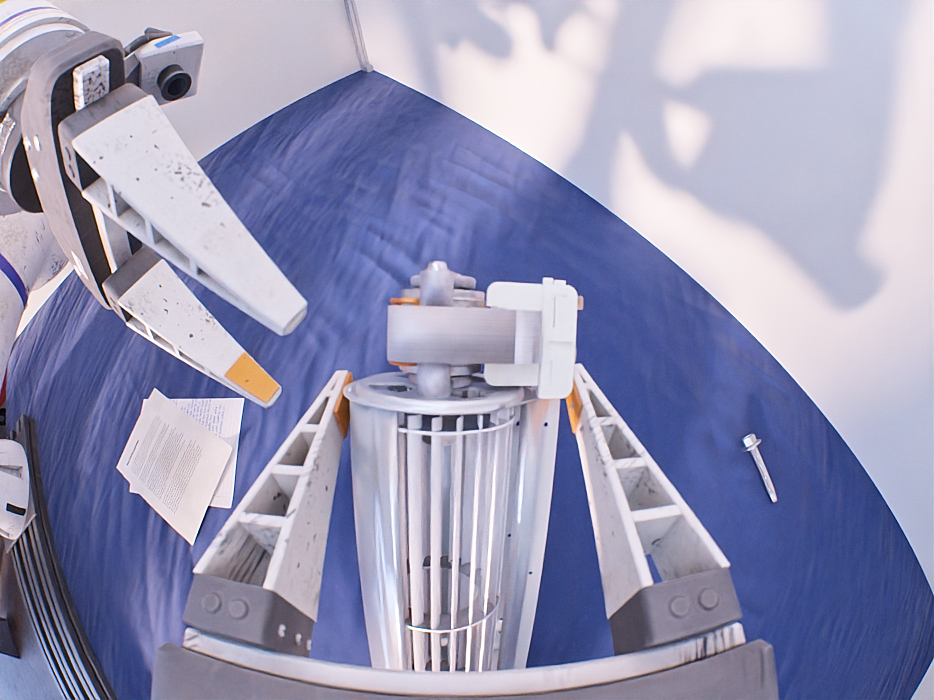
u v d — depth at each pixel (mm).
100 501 418
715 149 362
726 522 373
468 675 57
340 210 623
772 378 444
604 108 456
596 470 96
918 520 269
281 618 63
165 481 433
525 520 132
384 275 554
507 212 593
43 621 271
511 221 584
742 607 323
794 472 385
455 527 101
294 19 658
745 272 430
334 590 374
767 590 325
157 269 127
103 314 582
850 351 331
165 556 386
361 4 686
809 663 260
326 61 801
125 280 118
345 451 446
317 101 818
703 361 464
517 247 560
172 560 384
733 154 345
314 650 341
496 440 106
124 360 528
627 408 447
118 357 532
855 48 147
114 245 108
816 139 246
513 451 156
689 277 522
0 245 116
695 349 472
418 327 95
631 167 490
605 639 332
